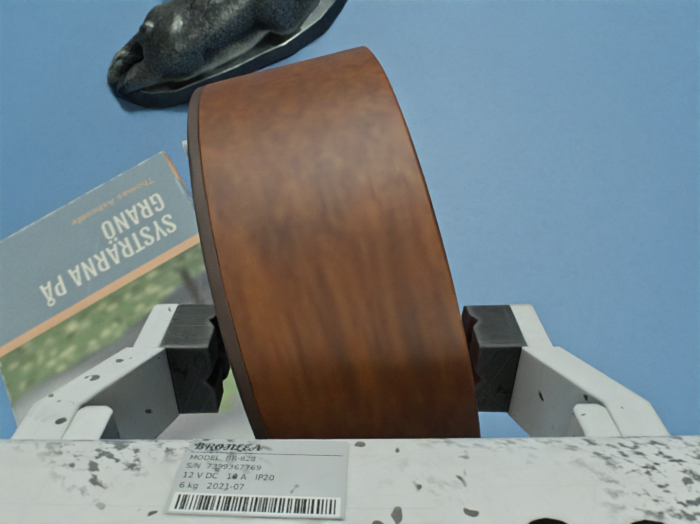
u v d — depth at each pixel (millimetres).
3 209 311
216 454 75
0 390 268
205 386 114
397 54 321
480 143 291
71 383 98
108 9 367
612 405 94
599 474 72
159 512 67
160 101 323
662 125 282
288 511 67
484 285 260
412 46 323
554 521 66
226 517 67
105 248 273
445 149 292
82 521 66
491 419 236
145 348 108
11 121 337
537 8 323
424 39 324
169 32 298
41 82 347
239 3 300
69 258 274
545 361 105
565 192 274
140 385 104
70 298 265
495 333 113
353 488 70
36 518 66
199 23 300
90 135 325
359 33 331
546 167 281
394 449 77
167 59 304
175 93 319
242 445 77
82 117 331
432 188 284
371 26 332
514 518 67
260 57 323
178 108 325
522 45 313
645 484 71
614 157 278
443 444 78
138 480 71
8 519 66
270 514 67
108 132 324
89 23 364
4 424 261
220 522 66
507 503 69
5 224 307
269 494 69
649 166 274
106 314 259
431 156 291
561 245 263
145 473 72
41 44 361
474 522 67
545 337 112
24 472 71
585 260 259
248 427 230
